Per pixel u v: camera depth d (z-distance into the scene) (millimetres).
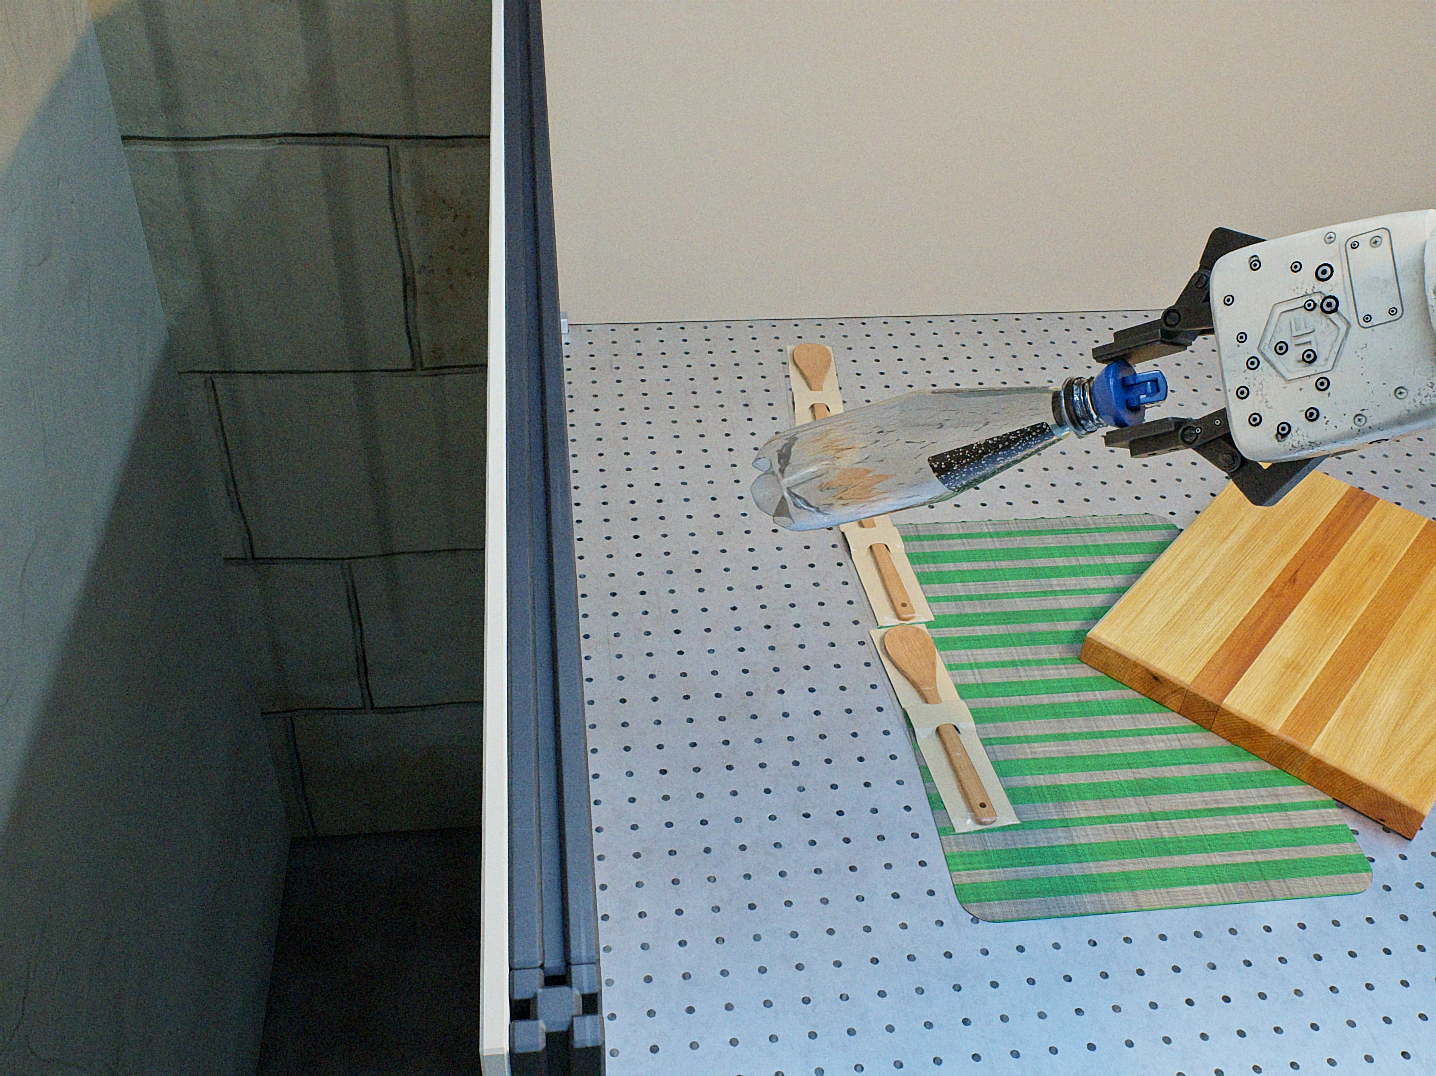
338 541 1767
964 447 760
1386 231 607
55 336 1198
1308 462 649
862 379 1486
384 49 1379
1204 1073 895
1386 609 1193
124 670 1350
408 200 1484
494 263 538
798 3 1345
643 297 1532
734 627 1189
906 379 1490
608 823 1025
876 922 970
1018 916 978
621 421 1409
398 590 1830
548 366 485
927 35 1381
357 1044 1885
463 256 1533
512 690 368
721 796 1049
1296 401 632
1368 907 998
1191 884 1005
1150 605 1183
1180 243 1570
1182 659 1135
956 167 1477
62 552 1195
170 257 1495
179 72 1371
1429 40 1448
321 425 1653
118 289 1379
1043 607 1223
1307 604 1193
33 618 1123
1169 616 1173
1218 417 673
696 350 1515
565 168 1425
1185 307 685
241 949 1779
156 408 1494
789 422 1420
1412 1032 923
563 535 417
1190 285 690
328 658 1894
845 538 1285
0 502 1066
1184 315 686
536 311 521
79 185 1275
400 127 1432
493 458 444
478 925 2034
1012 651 1179
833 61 1386
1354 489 1322
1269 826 1048
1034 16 1381
